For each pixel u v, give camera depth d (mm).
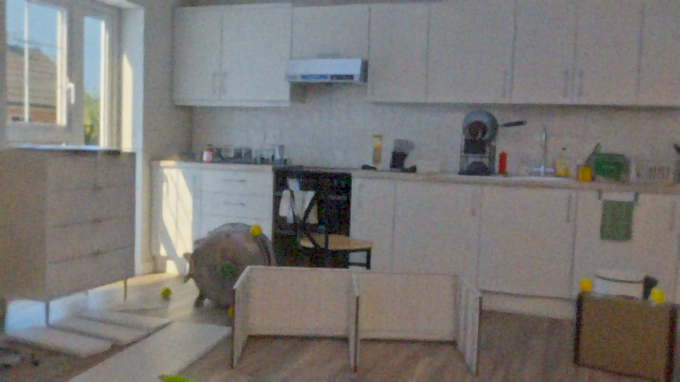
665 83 4224
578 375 3255
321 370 3199
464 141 4501
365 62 4905
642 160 4322
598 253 4170
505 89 4569
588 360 3368
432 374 3197
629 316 3256
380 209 4652
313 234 4802
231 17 5272
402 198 4592
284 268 3706
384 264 4663
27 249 3727
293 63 4980
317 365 3269
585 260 4199
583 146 4706
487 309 4499
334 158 5365
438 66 4720
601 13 4332
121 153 4248
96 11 4951
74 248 3892
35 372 3040
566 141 4743
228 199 5069
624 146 4613
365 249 4346
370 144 5253
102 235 4120
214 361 3275
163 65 5373
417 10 4751
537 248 4297
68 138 4738
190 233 5204
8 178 3746
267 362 3287
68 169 3812
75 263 3908
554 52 4445
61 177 3763
